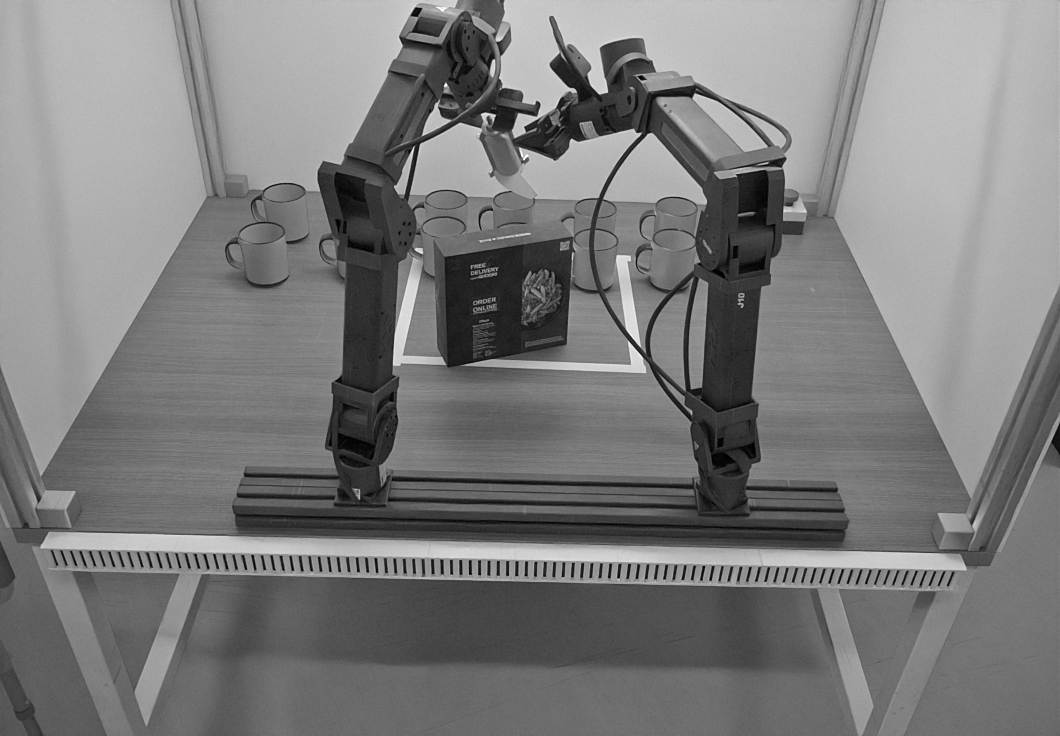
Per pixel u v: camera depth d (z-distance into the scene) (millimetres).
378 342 1223
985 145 1426
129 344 1662
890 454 1511
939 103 1591
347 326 1226
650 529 1345
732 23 1914
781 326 1780
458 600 2213
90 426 1493
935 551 1356
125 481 1402
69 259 1471
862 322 1801
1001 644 2173
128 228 1685
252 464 1440
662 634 2159
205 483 1405
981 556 1362
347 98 2002
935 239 1591
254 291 1806
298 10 1897
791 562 1332
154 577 2232
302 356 1654
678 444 1511
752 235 1158
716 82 1984
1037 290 1269
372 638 2122
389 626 2149
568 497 1353
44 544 1307
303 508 1319
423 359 1659
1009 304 1341
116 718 1600
